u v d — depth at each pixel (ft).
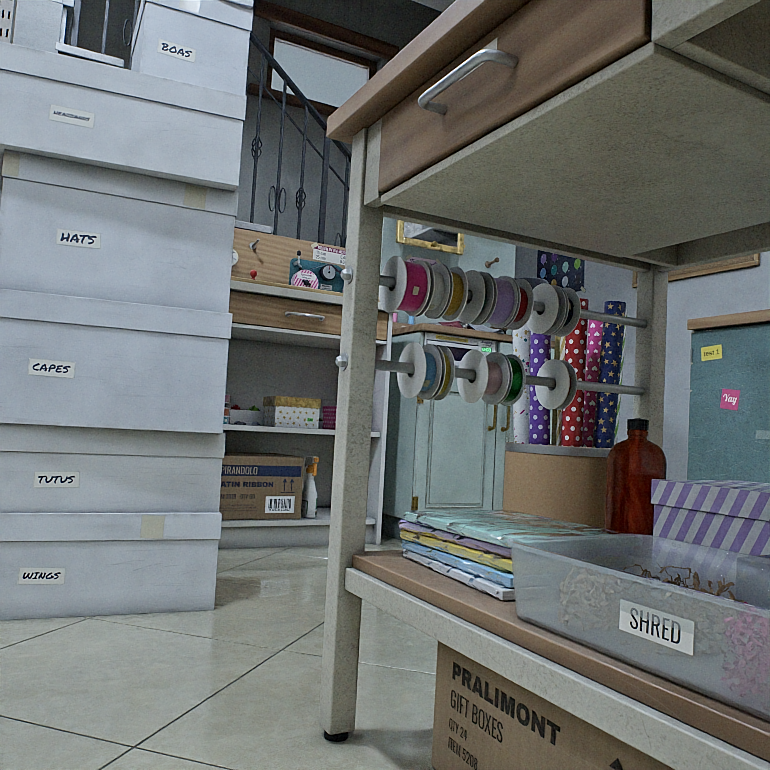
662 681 1.708
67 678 3.708
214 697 3.580
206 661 4.106
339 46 13.417
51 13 8.069
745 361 7.858
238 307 7.760
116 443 5.005
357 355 3.235
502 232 3.681
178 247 5.263
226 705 3.488
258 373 9.080
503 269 10.904
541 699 2.360
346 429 3.204
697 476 8.305
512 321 3.644
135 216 5.136
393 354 9.329
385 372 8.614
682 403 11.023
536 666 2.007
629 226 3.268
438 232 10.004
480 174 2.714
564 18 2.066
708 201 2.864
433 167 2.741
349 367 3.221
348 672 3.176
